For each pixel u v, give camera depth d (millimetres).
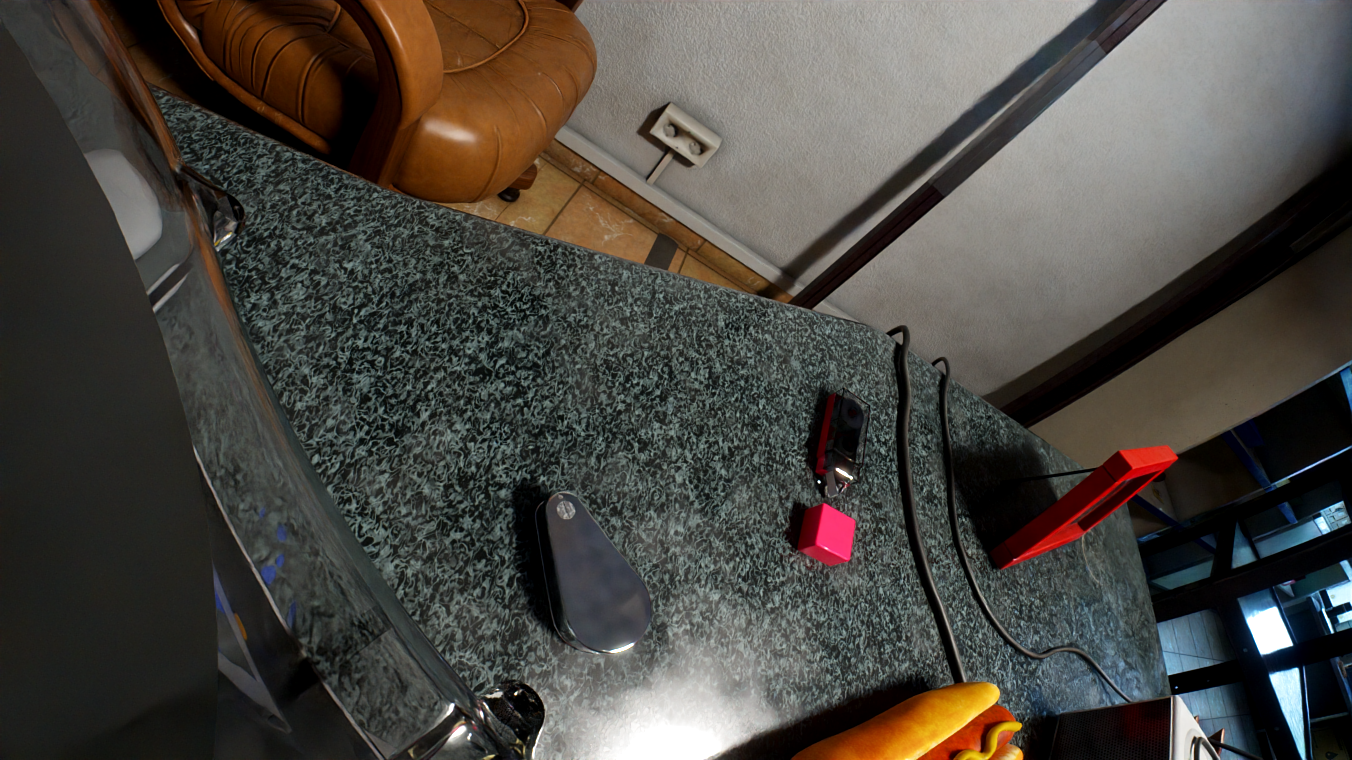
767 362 314
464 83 635
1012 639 288
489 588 153
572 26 870
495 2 798
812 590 235
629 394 241
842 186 1269
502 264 236
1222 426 1147
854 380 356
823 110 1148
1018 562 337
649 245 1353
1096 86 1013
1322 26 807
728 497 241
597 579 164
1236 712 1923
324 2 546
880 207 1293
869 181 1250
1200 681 1212
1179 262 1267
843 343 373
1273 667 801
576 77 822
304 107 531
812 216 1337
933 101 1099
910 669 236
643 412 240
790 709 187
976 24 977
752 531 237
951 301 1463
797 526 254
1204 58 921
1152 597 988
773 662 199
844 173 1245
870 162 1217
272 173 177
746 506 244
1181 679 1258
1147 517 1635
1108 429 1449
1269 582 787
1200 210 1156
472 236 233
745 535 233
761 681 190
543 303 239
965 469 377
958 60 1032
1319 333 1029
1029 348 1551
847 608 239
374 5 389
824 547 238
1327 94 894
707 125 1207
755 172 1274
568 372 227
